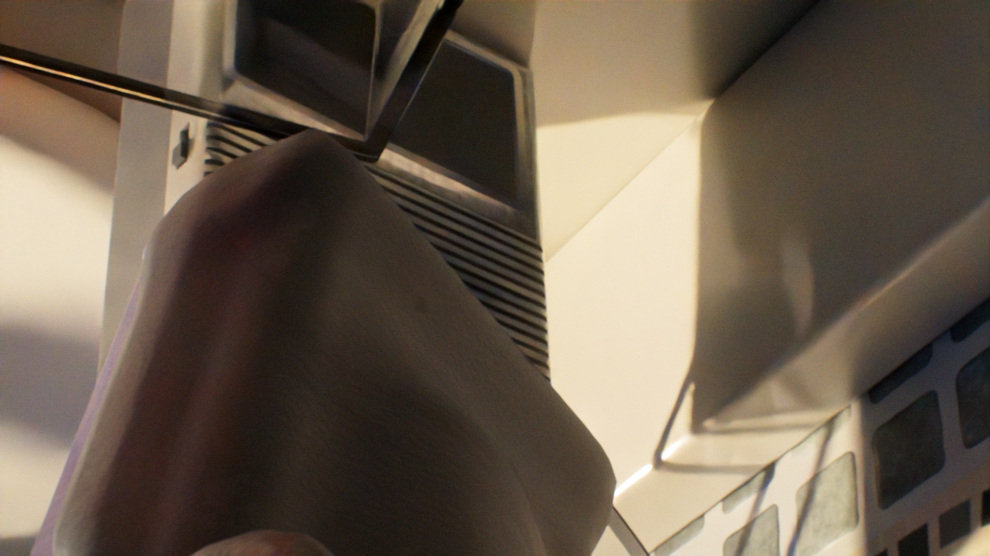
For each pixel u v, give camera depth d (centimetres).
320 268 9.2
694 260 37.6
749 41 37.9
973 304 32.4
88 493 7.9
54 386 44.2
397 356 9.3
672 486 36.8
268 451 7.8
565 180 41.2
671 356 37.1
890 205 32.6
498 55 37.8
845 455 34.5
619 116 39.6
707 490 36.9
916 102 32.9
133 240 32.7
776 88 37.1
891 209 32.5
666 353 37.3
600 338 39.7
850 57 35.2
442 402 9.0
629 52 38.2
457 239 34.5
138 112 34.5
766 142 36.7
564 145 40.3
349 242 9.6
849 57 35.2
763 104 37.3
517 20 37.7
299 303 8.8
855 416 34.7
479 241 34.9
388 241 9.9
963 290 32.2
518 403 10.2
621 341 38.9
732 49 38.1
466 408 9.7
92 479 8.0
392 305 9.6
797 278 34.3
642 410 37.3
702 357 36.1
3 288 41.4
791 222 35.1
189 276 9.4
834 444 34.9
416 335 9.7
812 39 36.5
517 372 10.3
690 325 36.9
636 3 37.2
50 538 8.1
